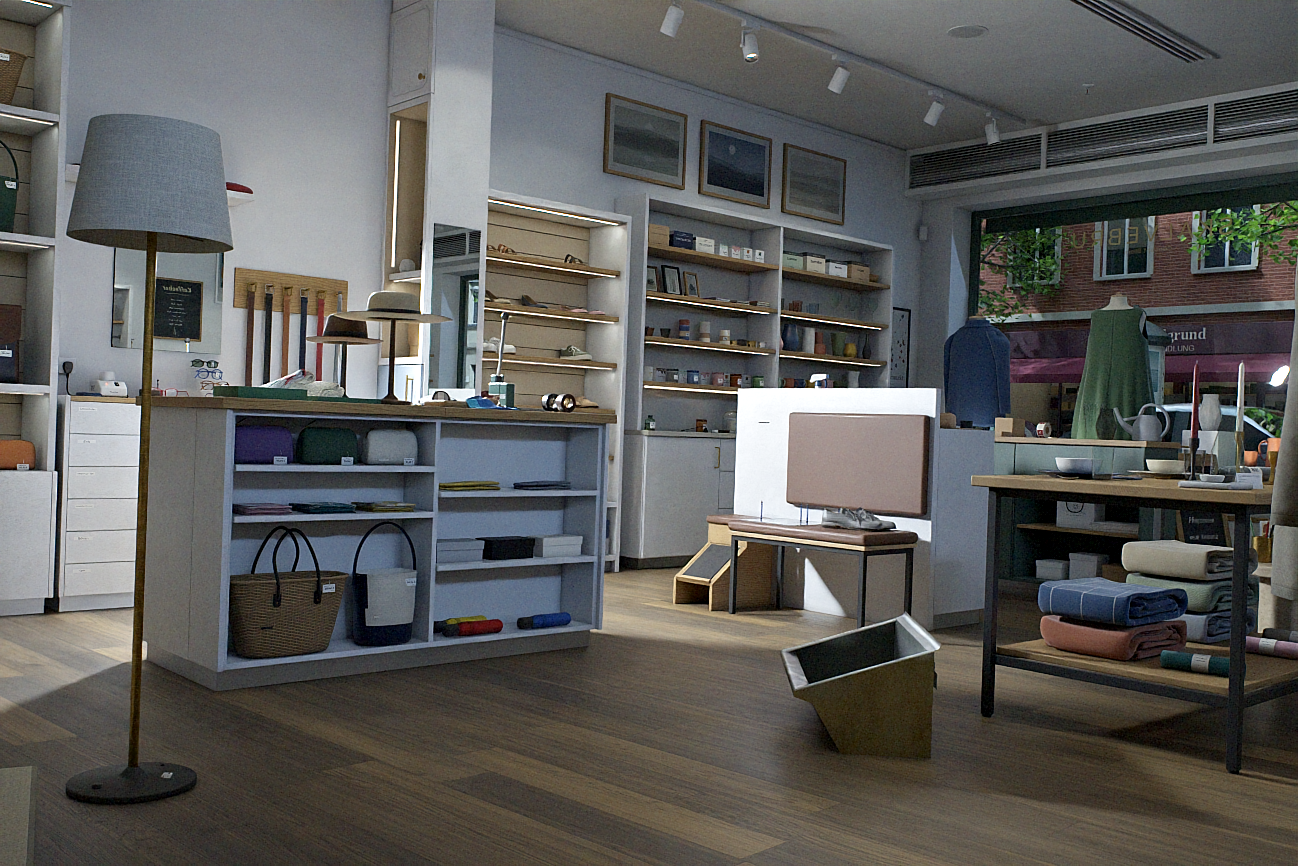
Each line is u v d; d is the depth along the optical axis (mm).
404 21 6419
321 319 6261
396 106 6457
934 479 5434
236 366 6007
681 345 7712
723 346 7932
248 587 3777
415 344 6502
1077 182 8885
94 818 2546
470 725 3442
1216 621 4024
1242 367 3900
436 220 6244
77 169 5236
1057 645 3748
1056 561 6821
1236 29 6646
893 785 3000
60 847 2370
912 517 5503
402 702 3692
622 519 7506
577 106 7428
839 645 3874
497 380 5023
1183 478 4204
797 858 2458
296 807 2665
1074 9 6430
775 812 2752
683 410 8090
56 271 5049
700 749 3273
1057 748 3423
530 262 6825
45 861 2295
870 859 2468
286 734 3273
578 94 7431
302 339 6192
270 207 6107
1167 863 2508
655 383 7530
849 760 3216
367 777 2907
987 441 5719
